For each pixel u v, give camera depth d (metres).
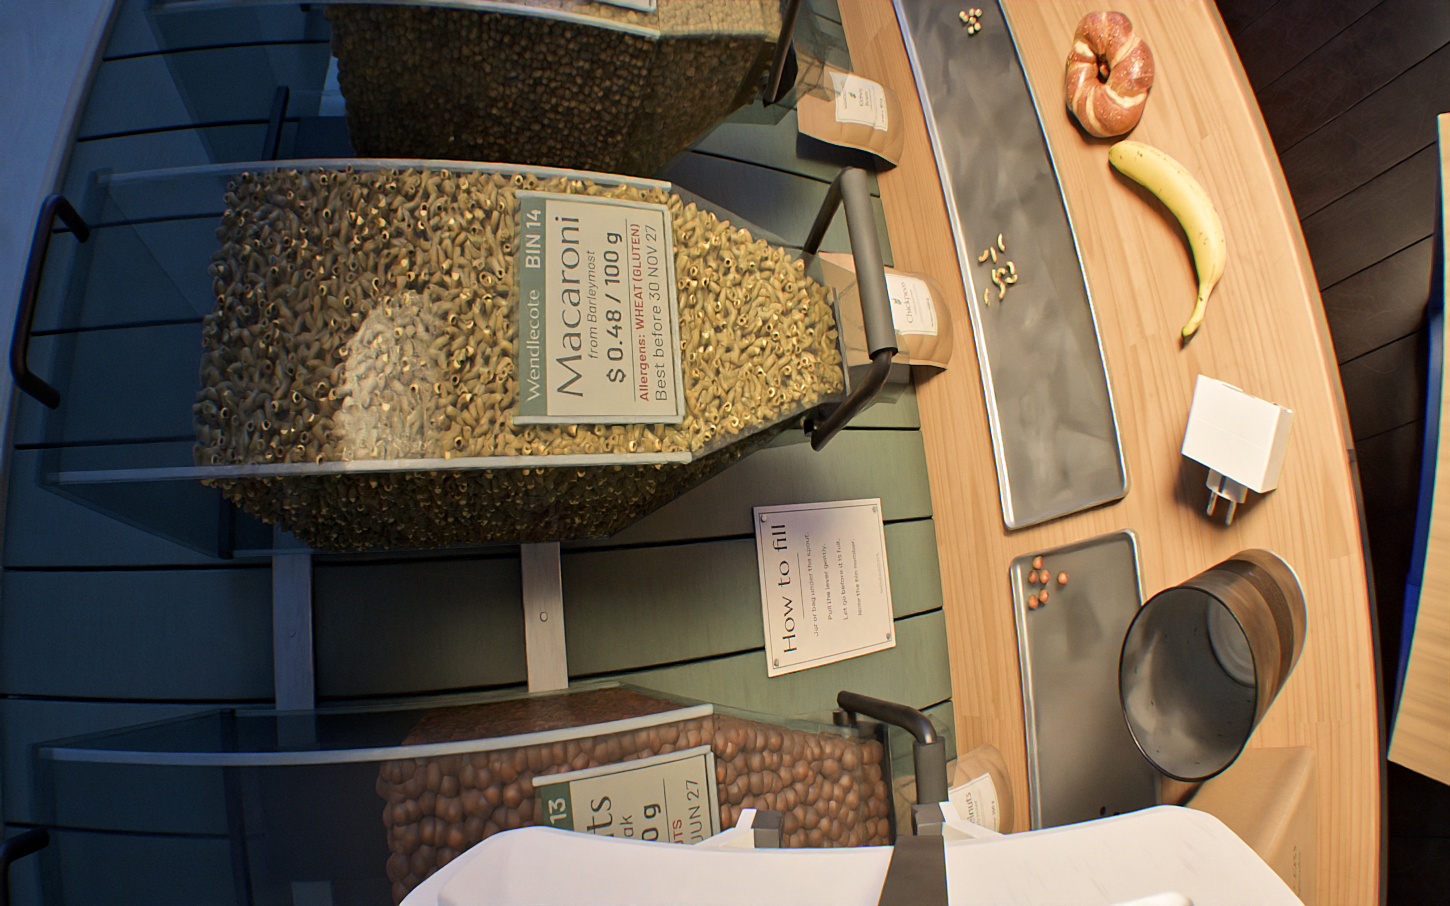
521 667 0.514
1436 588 0.248
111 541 0.359
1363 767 0.255
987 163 0.634
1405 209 0.565
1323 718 0.292
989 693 0.659
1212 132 0.371
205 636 0.391
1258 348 0.353
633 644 0.562
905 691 0.686
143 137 0.414
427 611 0.487
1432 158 0.503
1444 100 0.464
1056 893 0.093
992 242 0.638
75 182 0.371
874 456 0.730
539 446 0.295
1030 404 0.599
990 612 0.662
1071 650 0.545
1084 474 0.532
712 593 0.606
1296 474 0.325
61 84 0.388
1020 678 0.614
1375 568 0.657
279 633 0.415
